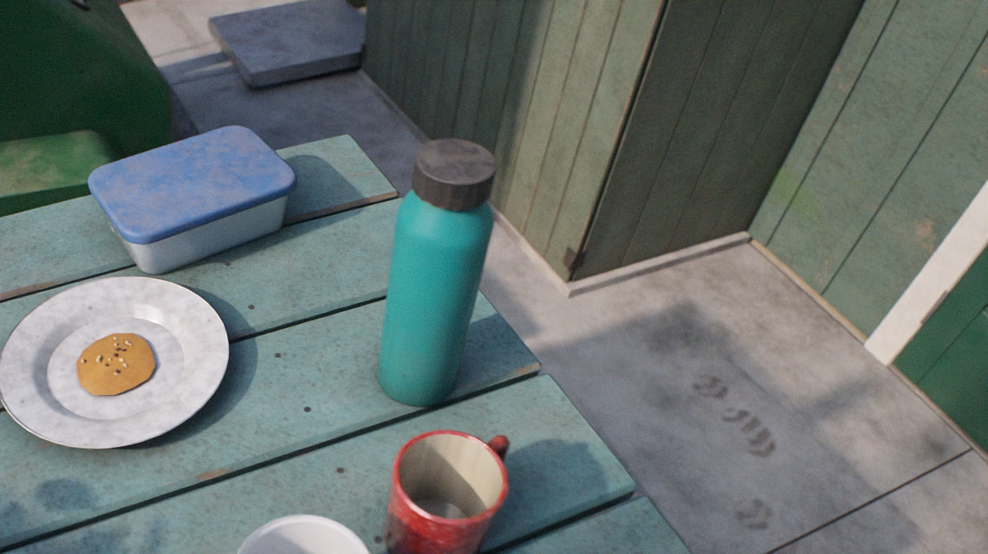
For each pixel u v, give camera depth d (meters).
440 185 0.529
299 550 0.534
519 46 1.710
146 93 1.435
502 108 1.853
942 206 1.471
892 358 1.685
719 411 1.630
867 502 1.477
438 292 0.593
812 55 1.546
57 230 0.877
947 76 1.365
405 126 2.342
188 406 0.687
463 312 0.618
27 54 1.296
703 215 1.842
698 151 1.649
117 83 1.398
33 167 1.348
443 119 2.122
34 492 0.654
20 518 0.638
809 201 1.774
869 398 1.646
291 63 2.442
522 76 1.737
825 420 1.609
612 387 1.676
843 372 1.695
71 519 0.640
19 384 0.709
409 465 0.585
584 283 1.846
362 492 0.650
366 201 0.906
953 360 1.548
